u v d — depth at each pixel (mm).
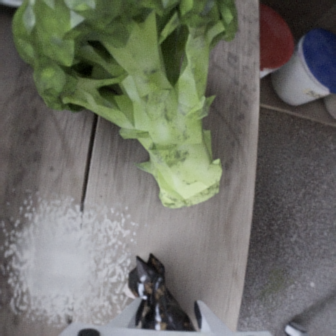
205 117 223
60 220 190
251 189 226
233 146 226
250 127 231
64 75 114
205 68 134
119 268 195
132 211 203
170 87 137
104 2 76
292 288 1139
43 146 194
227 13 110
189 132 149
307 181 1207
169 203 166
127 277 197
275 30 833
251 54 241
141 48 110
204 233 213
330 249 1205
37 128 194
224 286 212
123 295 195
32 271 183
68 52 91
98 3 75
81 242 192
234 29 118
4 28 196
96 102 139
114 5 78
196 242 211
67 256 188
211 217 216
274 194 1162
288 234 1159
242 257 218
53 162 195
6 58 194
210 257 212
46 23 83
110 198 201
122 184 204
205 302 207
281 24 844
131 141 208
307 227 1185
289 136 1211
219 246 215
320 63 863
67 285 186
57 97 120
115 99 147
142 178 207
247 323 1077
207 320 118
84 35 99
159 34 113
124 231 199
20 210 186
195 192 160
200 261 210
